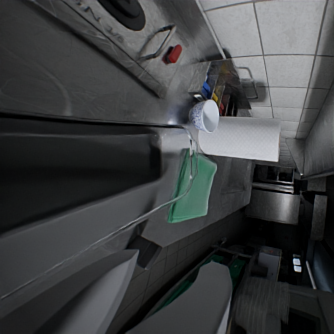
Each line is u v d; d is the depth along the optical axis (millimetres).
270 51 370
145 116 228
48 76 123
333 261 3597
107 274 68
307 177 799
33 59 118
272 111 723
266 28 301
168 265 1332
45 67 122
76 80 135
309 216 5441
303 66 401
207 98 377
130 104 196
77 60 135
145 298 1078
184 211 339
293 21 272
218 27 310
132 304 985
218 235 2678
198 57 351
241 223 4378
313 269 5240
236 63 432
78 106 137
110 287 72
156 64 222
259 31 313
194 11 243
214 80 390
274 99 609
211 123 394
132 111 202
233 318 1125
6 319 54
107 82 159
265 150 362
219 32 324
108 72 159
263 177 4750
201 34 299
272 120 375
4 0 115
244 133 367
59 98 127
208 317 51
